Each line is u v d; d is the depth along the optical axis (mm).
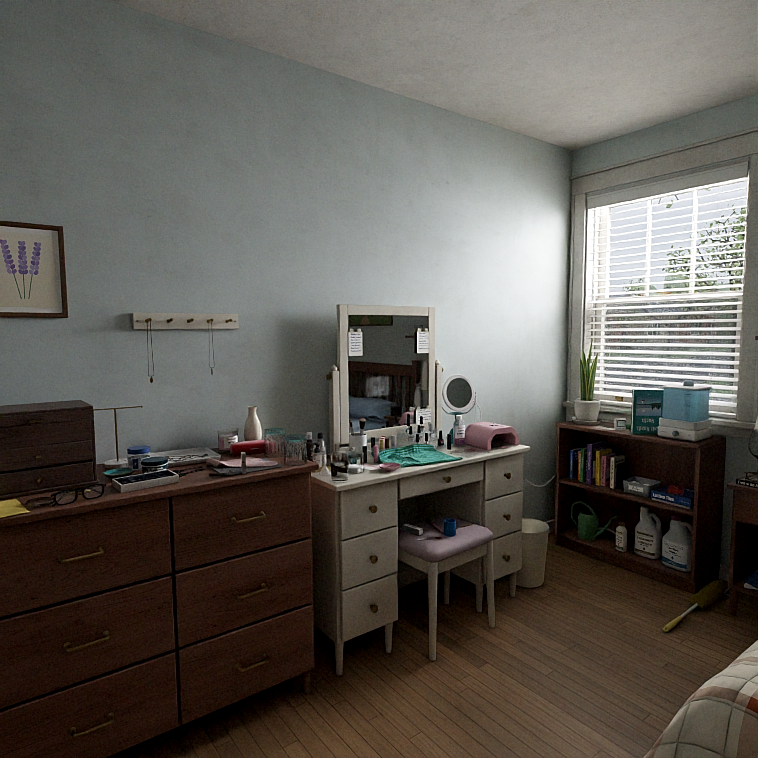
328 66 2302
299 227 2316
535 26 2012
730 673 1128
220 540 1698
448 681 2039
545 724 1813
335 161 2398
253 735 1774
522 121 2925
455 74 2383
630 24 2004
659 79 2446
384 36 2072
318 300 2395
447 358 2885
